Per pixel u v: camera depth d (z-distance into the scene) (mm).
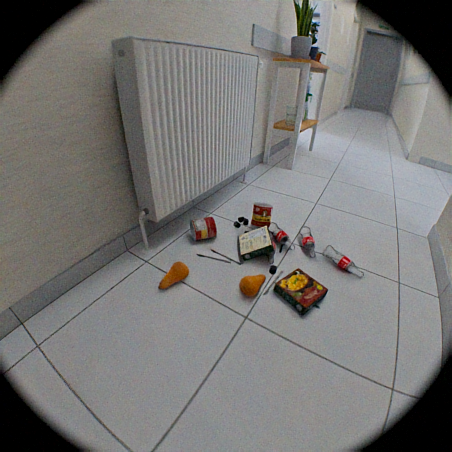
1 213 527
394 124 4077
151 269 871
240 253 908
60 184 646
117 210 860
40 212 620
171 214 1128
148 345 626
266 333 666
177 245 993
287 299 751
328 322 694
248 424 472
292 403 508
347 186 1554
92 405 485
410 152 2141
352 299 767
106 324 673
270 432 457
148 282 818
